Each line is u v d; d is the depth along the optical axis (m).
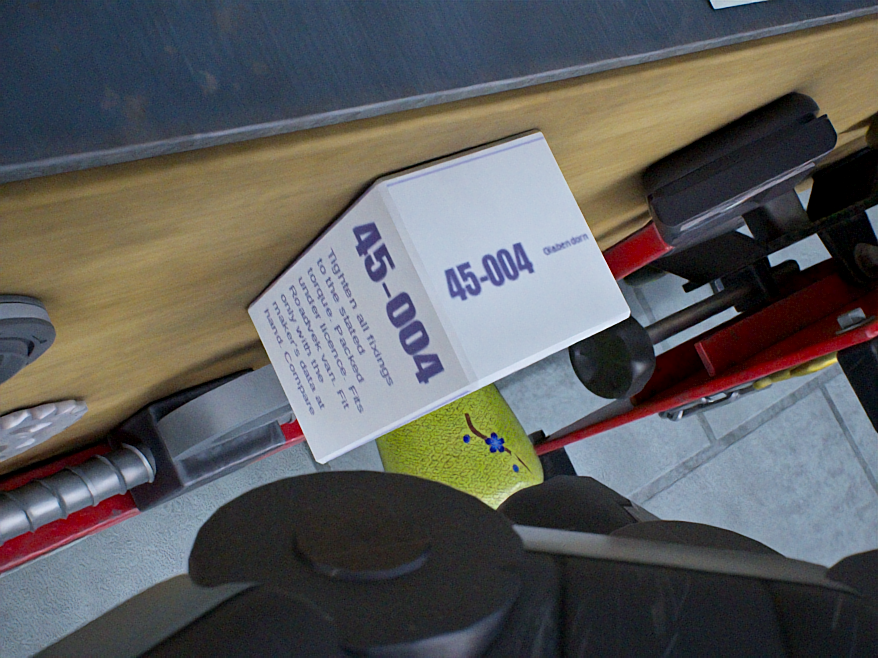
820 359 0.646
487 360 0.215
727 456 1.088
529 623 0.065
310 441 0.284
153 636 0.059
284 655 0.058
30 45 0.149
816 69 0.354
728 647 0.064
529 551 0.071
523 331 0.221
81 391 0.304
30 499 0.364
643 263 0.552
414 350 0.226
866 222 0.783
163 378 0.350
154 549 0.707
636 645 0.064
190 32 0.165
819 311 0.734
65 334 0.229
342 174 0.204
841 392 1.247
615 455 0.993
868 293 0.766
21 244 0.161
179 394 0.397
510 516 0.144
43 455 0.399
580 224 0.238
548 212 0.235
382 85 0.186
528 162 0.236
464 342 0.213
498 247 0.225
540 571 0.069
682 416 0.766
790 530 1.104
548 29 0.220
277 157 0.176
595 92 0.236
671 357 0.750
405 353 0.229
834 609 0.067
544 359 0.983
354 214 0.227
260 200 0.195
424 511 0.075
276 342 0.281
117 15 0.159
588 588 0.067
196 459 0.392
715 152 0.377
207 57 0.166
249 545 0.070
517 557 0.070
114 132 0.151
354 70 0.183
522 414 0.943
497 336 0.218
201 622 0.060
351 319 0.244
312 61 0.178
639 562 0.071
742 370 0.620
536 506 0.143
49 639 0.652
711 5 0.262
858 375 0.566
